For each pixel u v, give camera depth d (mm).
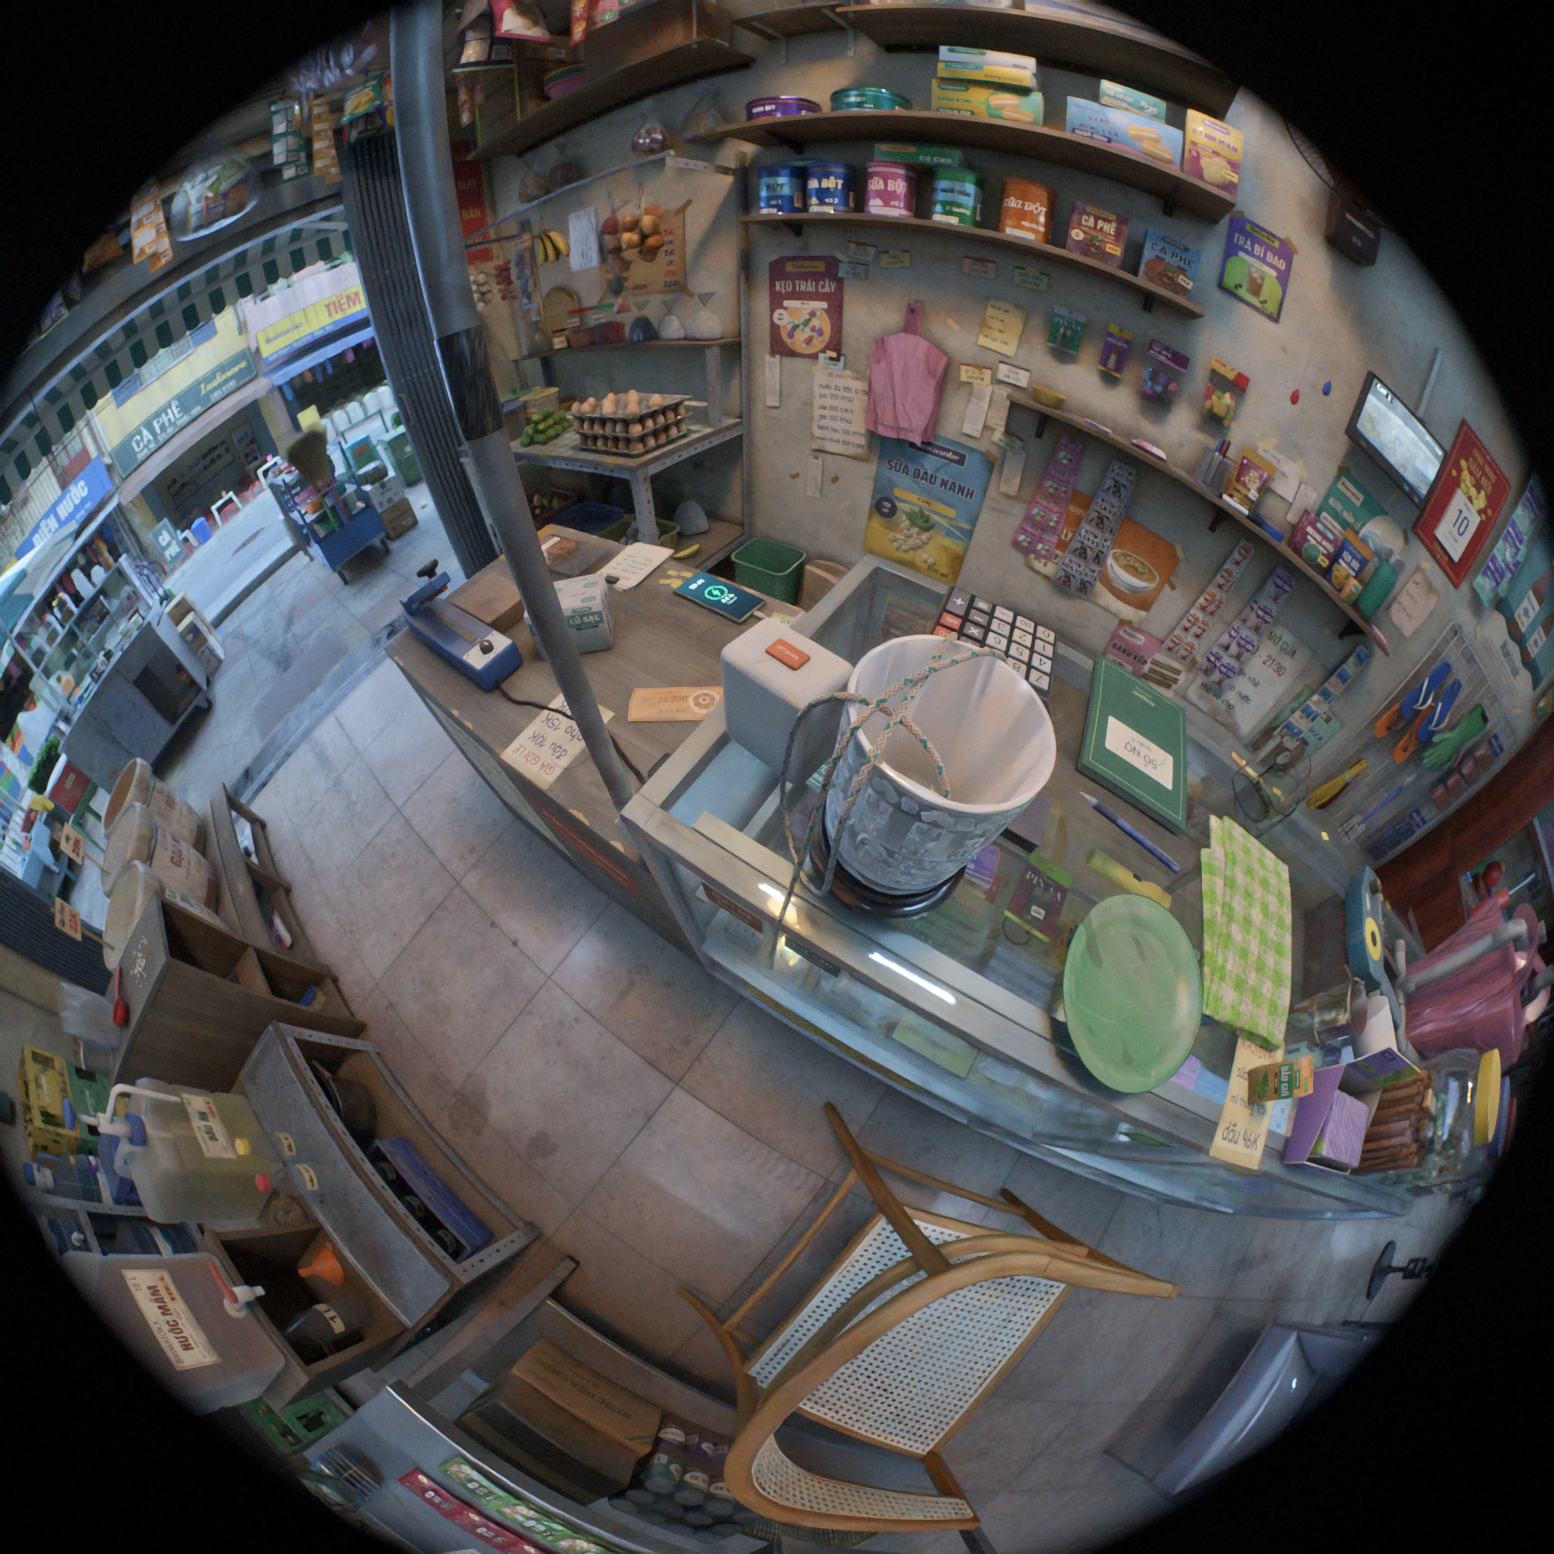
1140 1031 270
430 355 1237
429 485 1665
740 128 401
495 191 765
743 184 644
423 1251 446
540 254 809
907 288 779
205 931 614
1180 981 283
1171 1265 520
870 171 469
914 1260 396
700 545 1712
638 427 1080
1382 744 568
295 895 1231
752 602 773
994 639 477
